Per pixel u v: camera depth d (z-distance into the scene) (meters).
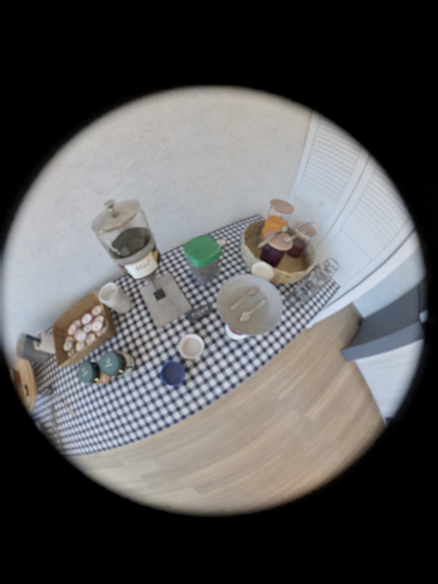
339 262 0.716
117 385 0.391
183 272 0.584
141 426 0.336
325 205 0.601
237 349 0.450
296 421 0.862
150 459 0.723
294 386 0.998
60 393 0.343
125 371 0.363
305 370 1.049
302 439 0.777
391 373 0.572
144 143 0.248
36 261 0.273
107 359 0.338
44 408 0.287
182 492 0.566
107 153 0.214
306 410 0.895
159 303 0.508
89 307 0.499
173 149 0.307
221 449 0.795
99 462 0.608
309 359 1.089
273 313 0.386
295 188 0.693
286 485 0.549
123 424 0.332
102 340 0.424
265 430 0.853
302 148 0.466
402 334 0.459
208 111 0.224
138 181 0.340
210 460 0.748
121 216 0.209
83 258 0.412
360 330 1.041
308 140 0.401
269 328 0.357
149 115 0.175
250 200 0.665
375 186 0.288
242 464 0.721
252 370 0.420
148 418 0.350
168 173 0.370
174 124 0.233
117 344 0.453
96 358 0.426
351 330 1.179
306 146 0.439
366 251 0.519
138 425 0.337
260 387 1.013
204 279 0.524
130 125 0.178
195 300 0.528
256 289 0.423
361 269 0.596
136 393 0.384
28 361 0.318
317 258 0.852
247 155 0.431
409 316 0.443
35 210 0.175
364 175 0.300
